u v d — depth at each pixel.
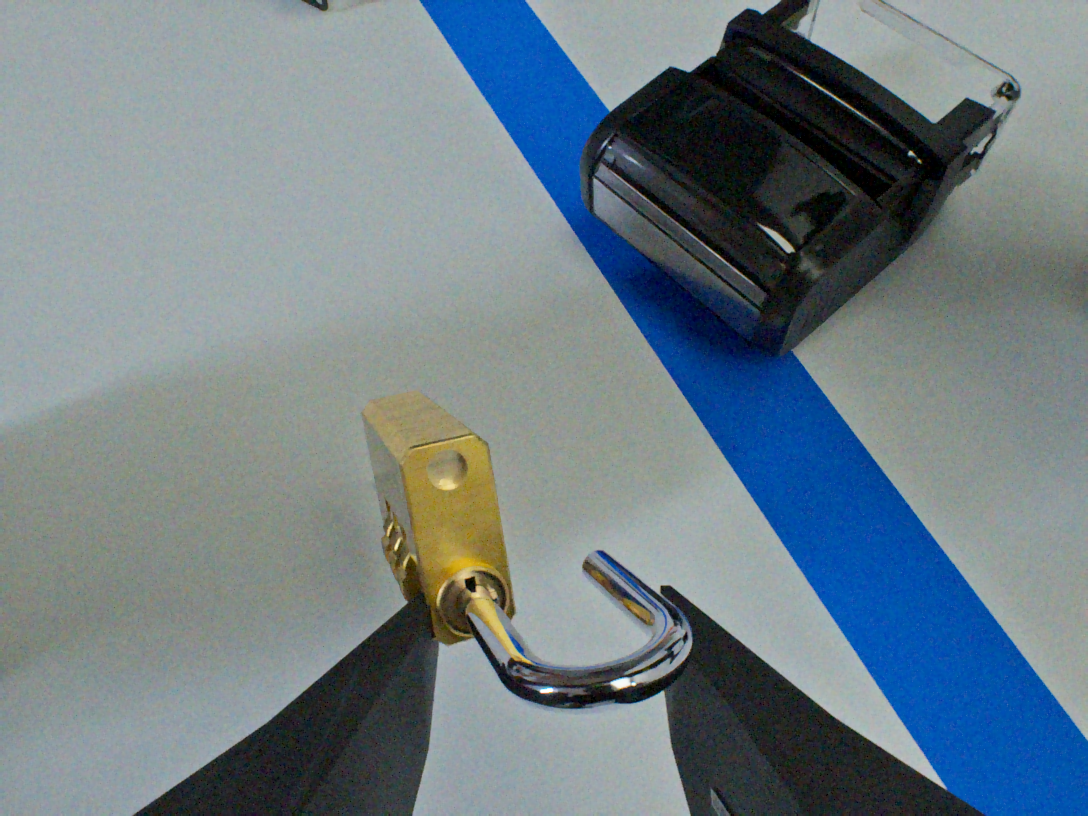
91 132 0.284
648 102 0.222
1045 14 0.288
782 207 0.202
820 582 0.204
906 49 0.284
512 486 0.219
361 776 0.087
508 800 0.186
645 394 0.230
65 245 0.262
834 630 0.199
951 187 0.221
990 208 0.253
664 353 0.235
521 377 0.234
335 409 0.232
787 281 0.199
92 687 0.201
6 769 0.194
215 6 0.310
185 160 0.276
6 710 0.200
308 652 0.203
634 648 0.200
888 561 0.206
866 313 0.238
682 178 0.210
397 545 0.130
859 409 0.225
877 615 0.200
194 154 0.277
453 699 0.196
